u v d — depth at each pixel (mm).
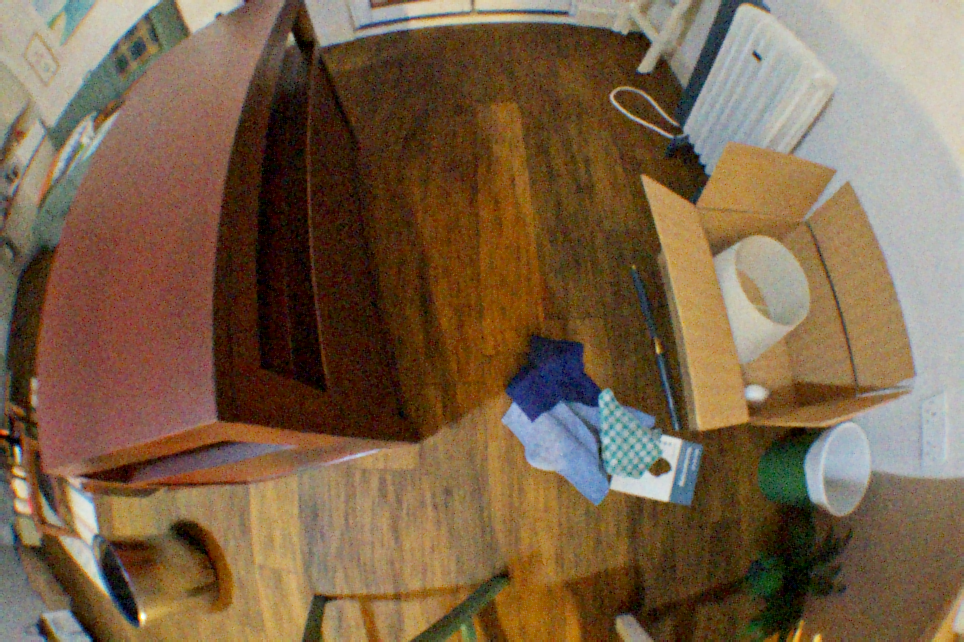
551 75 1186
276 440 296
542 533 709
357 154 989
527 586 670
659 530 704
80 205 268
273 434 268
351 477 744
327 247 547
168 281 213
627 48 1289
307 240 450
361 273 741
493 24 1343
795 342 790
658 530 704
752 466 742
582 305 876
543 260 915
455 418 790
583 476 739
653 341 829
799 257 750
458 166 1021
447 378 819
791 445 646
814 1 359
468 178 1005
